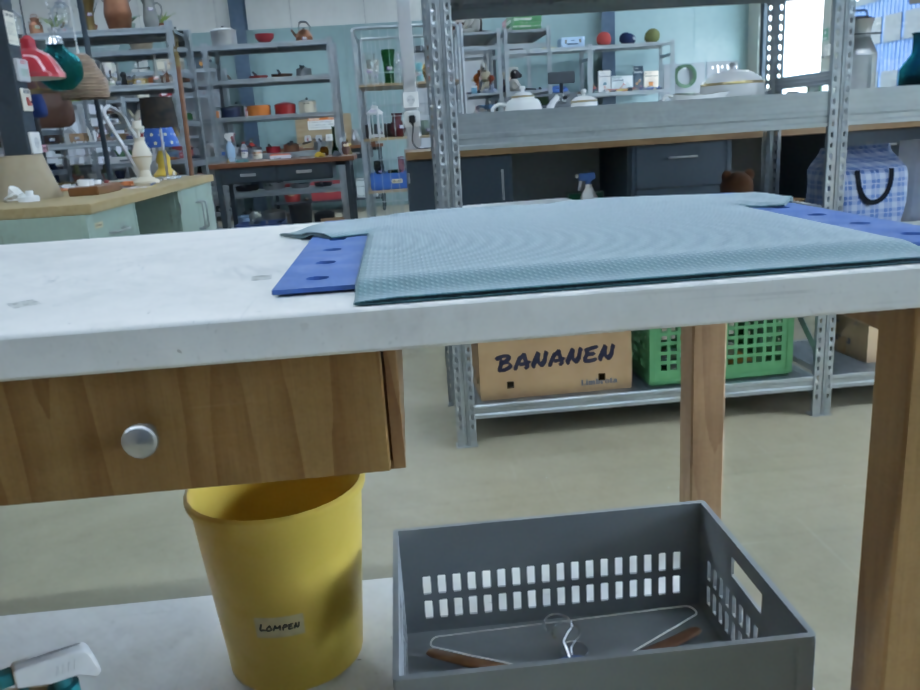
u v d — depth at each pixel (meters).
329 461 0.735
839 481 2.240
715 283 0.693
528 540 1.270
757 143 4.603
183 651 1.313
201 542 1.157
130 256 1.082
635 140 3.939
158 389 0.705
